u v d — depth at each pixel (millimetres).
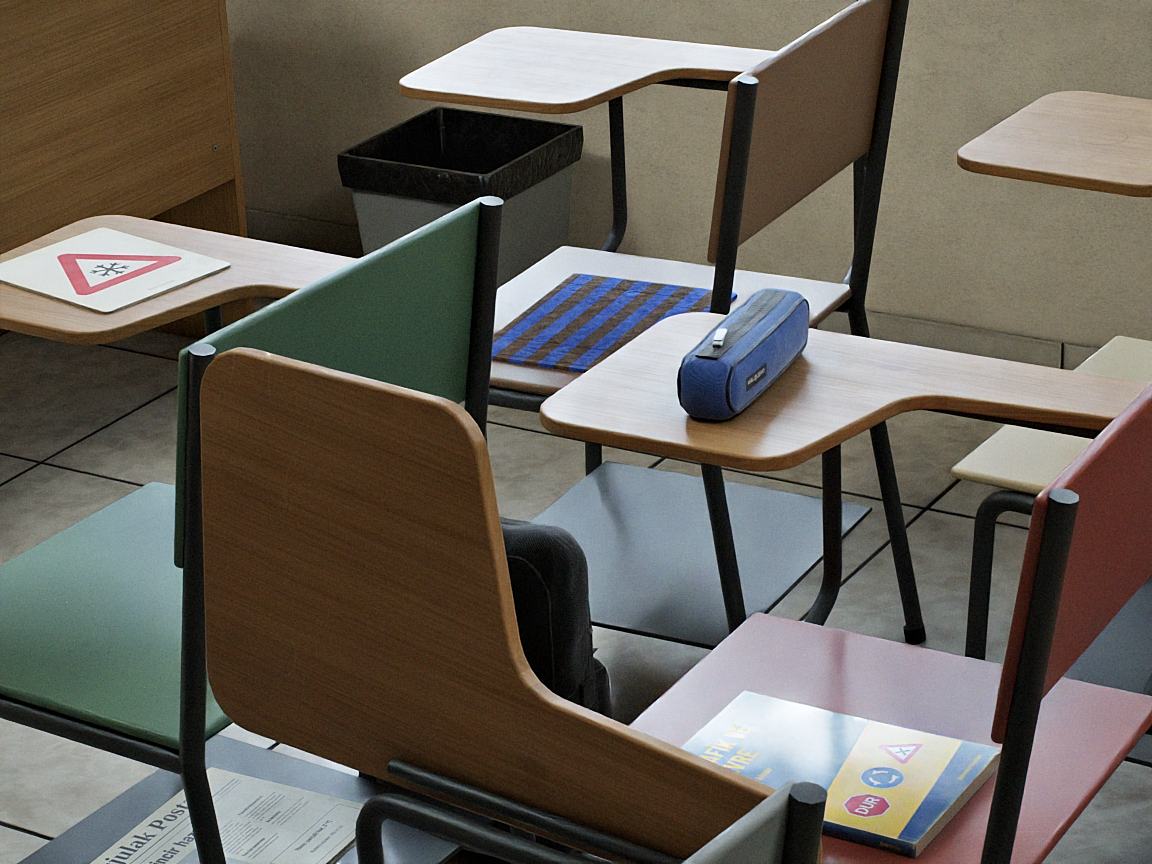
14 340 4659
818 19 4283
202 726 2472
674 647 3588
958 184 4261
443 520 1905
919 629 3560
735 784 1810
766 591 3322
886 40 3273
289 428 1971
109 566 2811
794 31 4311
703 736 2427
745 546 3433
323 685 2011
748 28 4350
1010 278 4272
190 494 2364
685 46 3501
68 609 2729
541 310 3380
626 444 2438
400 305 2556
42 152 4077
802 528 3471
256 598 2031
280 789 2951
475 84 3394
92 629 2689
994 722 2073
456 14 4619
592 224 4628
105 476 4151
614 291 3426
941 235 4306
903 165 4297
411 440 1905
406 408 1901
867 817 2296
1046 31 4100
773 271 4482
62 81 4088
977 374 2519
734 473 4057
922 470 4038
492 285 2647
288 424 1971
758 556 3406
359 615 1974
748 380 2449
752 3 4331
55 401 4414
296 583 2003
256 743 3414
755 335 2483
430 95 3384
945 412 2550
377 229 4441
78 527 2897
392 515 1932
